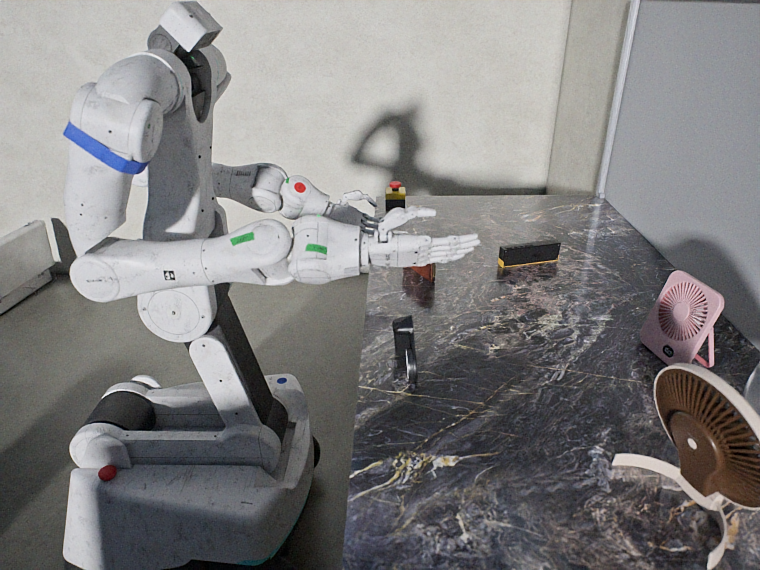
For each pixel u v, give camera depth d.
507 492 0.821
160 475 1.325
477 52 2.554
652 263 1.490
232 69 2.622
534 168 2.806
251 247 0.884
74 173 0.842
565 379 1.056
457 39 2.531
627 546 0.738
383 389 1.039
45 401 2.176
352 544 0.748
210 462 1.364
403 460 0.881
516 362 1.106
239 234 0.900
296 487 1.363
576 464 0.867
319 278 0.904
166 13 0.920
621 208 1.812
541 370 1.082
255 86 2.656
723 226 1.250
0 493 1.775
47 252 2.982
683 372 0.727
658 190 1.558
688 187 1.399
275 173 1.326
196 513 1.236
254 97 2.681
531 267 1.483
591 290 1.364
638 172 1.686
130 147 0.815
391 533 0.762
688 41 1.400
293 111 2.707
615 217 1.793
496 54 2.556
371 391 1.034
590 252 1.560
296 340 2.527
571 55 2.445
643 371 1.073
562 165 2.576
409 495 0.819
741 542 0.740
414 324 1.240
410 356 1.026
